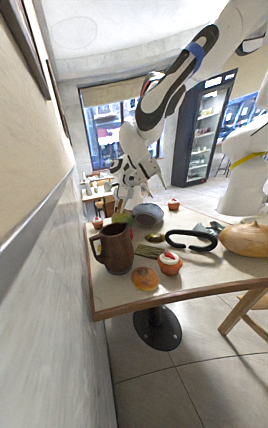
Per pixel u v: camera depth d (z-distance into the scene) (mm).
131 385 872
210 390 839
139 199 1114
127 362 946
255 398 822
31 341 133
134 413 805
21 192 171
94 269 596
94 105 3624
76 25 2594
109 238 473
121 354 980
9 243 112
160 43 3335
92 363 388
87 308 465
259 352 947
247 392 834
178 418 783
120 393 857
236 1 513
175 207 981
